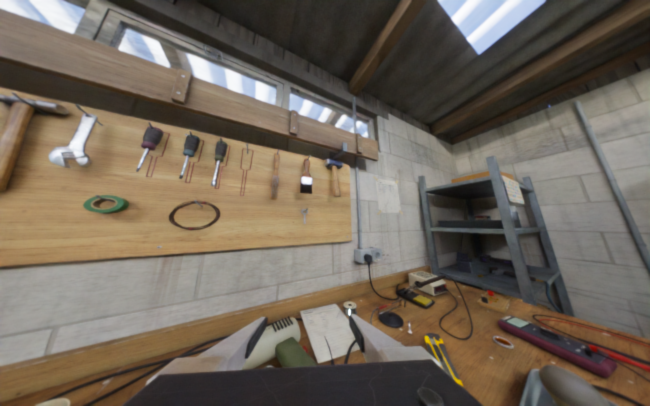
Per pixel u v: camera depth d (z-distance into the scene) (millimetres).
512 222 679
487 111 1294
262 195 570
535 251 1077
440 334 426
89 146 391
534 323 473
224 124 578
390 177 1005
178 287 434
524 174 1157
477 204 1384
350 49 819
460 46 831
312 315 502
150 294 406
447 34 794
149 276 412
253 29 722
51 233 339
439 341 385
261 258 550
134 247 393
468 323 473
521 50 880
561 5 696
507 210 694
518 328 416
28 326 318
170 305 422
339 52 849
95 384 294
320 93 891
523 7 696
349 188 781
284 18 700
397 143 1118
